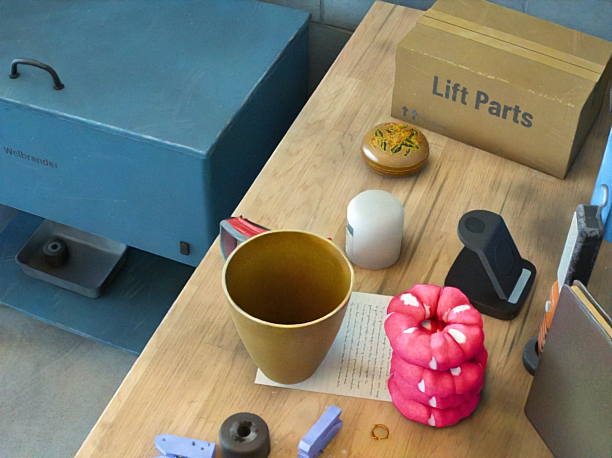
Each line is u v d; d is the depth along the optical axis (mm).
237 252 1090
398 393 1103
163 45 1714
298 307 1174
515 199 1387
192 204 1600
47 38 1734
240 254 1097
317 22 1896
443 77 1416
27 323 2358
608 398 929
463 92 1413
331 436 1084
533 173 1429
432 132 1496
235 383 1147
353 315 1226
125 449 1076
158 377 1152
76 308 2118
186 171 1550
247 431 1065
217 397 1132
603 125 1518
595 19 1649
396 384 1111
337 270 1108
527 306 1240
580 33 1460
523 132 1401
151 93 1609
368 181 1411
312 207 1370
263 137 1740
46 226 2254
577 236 994
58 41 1726
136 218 1686
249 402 1128
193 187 1570
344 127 1502
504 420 1111
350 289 1047
